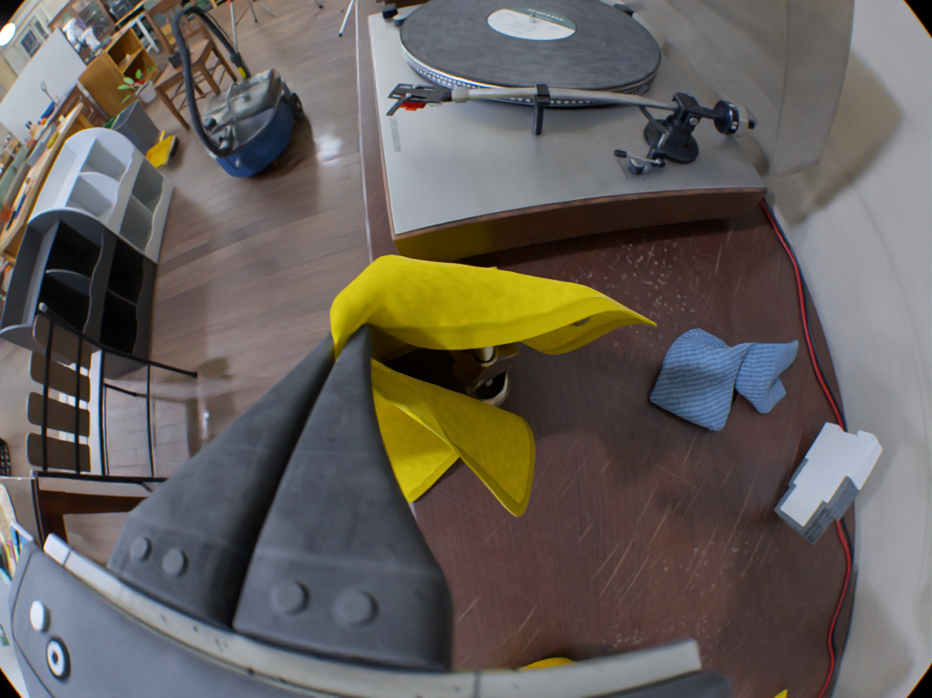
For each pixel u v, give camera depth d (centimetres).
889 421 20.9
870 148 16.4
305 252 136.1
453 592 26.9
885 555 17.6
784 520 23.8
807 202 29.3
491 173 28.3
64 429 58.5
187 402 123.7
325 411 6.7
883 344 21.6
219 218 146.4
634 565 26.3
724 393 26.9
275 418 6.6
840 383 29.4
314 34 190.8
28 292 76.1
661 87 31.0
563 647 24.7
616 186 27.4
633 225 31.5
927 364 15.0
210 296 135.2
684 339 30.2
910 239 15.0
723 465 27.7
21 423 130.1
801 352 29.6
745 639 22.2
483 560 27.5
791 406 28.3
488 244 30.9
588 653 24.3
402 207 28.0
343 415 6.6
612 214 29.3
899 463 18.6
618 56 29.3
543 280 12.6
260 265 136.6
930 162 8.9
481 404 19.1
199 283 137.7
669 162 27.9
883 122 13.0
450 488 29.3
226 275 137.1
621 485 28.3
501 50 29.9
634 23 31.8
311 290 131.4
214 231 144.6
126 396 126.8
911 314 16.9
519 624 25.7
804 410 28.0
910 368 17.6
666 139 27.5
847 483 17.8
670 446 28.7
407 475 28.9
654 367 30.6
